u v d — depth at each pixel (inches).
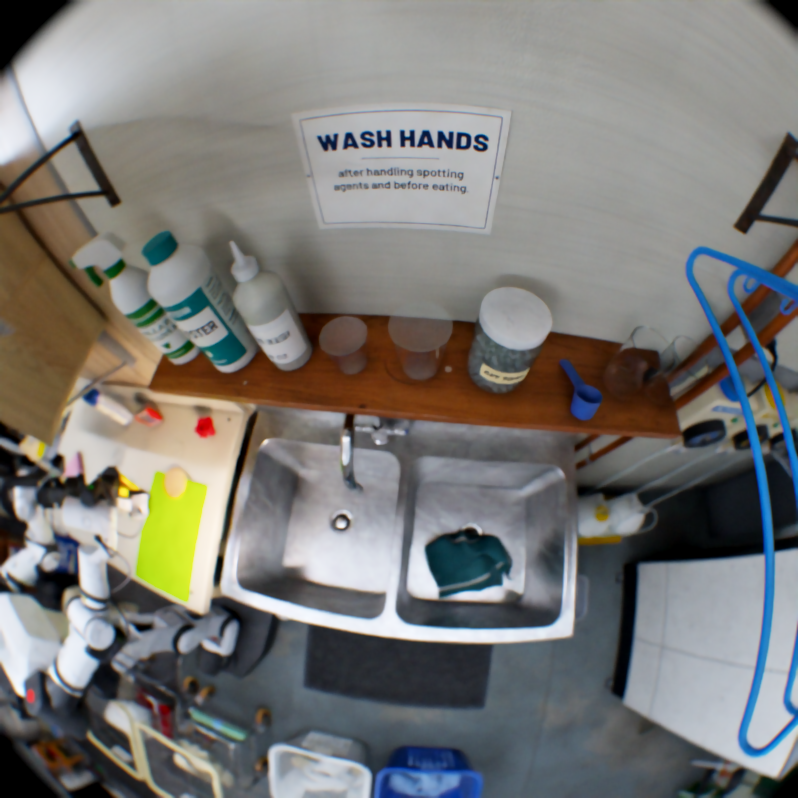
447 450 32.94
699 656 25.25
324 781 28.92
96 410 35.89
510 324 12.49
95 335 18.02
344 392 16.48
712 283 11.67
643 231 10.61
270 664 47.30
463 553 35.64
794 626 11.23
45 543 15.25
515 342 12.26
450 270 15.12
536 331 12.34
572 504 30.03
